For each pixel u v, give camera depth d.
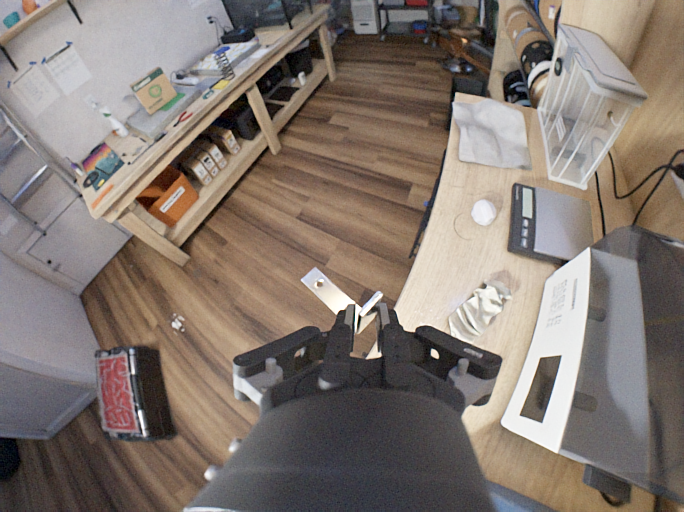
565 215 0.203
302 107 2.315
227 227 1.608
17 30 0.901
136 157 1.149
